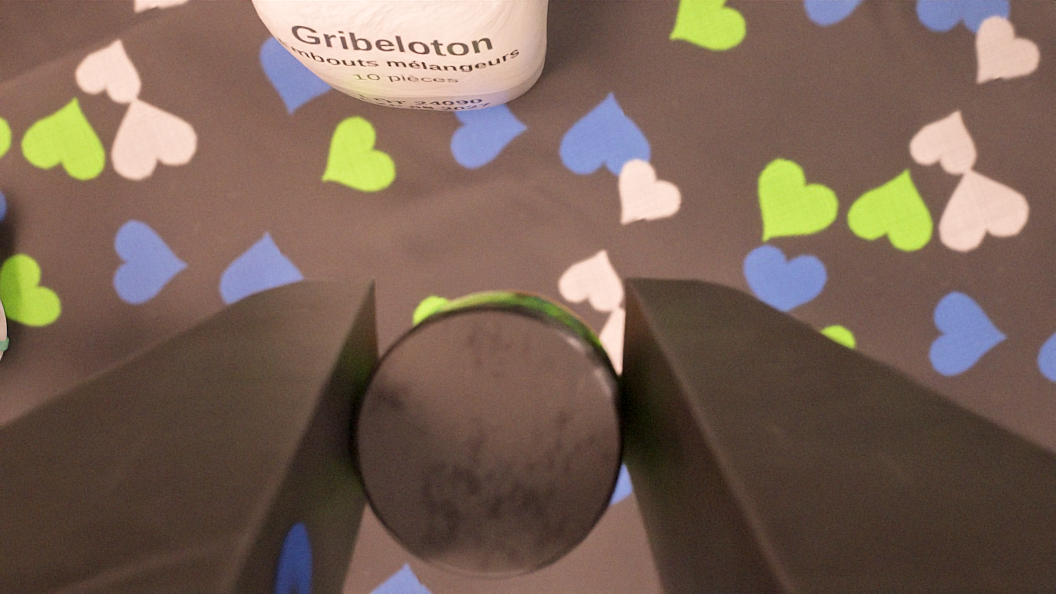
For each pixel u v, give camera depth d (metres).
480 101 0.309
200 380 0.071
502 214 0.343
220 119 0.342
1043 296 0.342
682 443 0.070
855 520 0.052
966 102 0.335
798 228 0.341
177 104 0.341
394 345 0.079
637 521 0.354
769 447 0.060
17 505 0.053
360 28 0.232
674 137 0.339
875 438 0.062
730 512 0.056
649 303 0.091
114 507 0.053
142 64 0.340
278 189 0.344
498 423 0.078
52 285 0.349
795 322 0.086
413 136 0.341
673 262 0.344
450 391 0.078
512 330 0.078
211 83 0.340
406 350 0.078
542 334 0.078
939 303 0.343
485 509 0.078
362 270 0.346
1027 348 0.344
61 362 0.353
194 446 0.060
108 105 0.342
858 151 0.338
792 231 0.342
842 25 0.333
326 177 0.343
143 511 0.052
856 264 0.342
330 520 0.072
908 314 0.344
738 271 0.344
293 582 0.058
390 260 0.346
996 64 0.334
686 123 0.338
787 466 0.058
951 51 0.334
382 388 0.078
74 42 0.340
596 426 0.077
